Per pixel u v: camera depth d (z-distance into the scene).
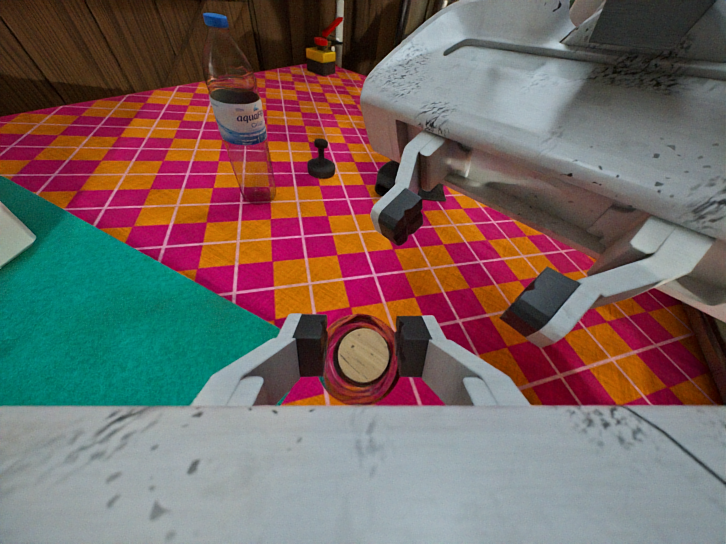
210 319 0.216
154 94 0.496
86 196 0.292
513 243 0.354
